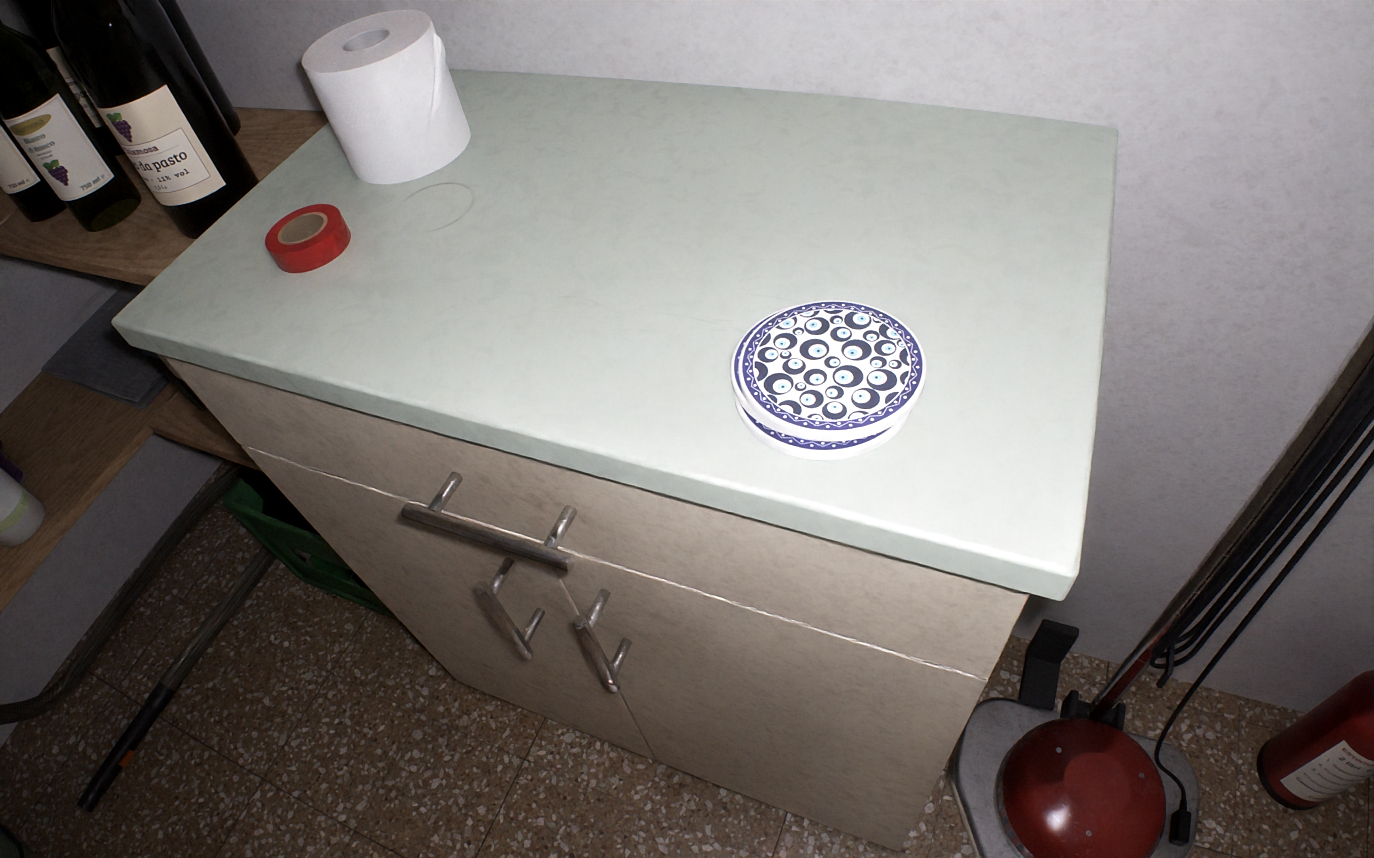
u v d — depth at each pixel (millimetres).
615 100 680
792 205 550
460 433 482
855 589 465
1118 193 609
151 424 1123
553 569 639
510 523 597
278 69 866
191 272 605
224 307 567
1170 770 991
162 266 730
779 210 549
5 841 1069
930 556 384
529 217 584
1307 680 995
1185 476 811
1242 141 535
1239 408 716
